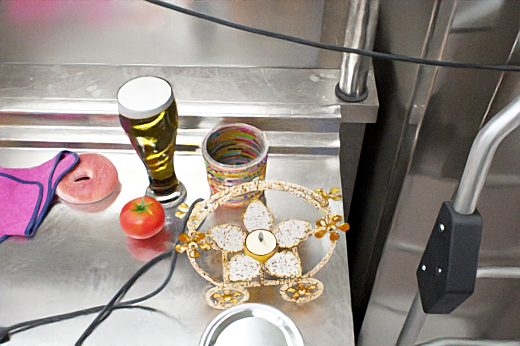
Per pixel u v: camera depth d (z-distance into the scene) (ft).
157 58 2.897
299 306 2.133
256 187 1.797
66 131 2.735
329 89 2.772
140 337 2.053
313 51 2.821
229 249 2.057
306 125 2.675
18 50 2.897
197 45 2.824
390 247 2.853
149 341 2.042
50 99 2.742
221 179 2.316
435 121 2.184
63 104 2.715
